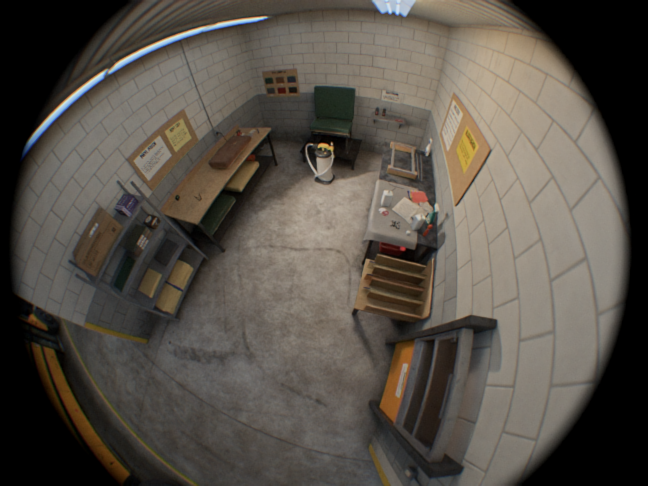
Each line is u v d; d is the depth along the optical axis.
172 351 2.180
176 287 2.332
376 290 2.085
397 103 2.859
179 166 2.349
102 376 1.761
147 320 2.233
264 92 3.316
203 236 2.851
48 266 0.706
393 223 1.990
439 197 2.036
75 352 1.846
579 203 0.294
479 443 0.408
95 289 1.363
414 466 0.697
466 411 0.632
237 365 2.129
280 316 2.436
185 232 2.767
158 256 2.192
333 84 2.899
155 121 1.677
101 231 1.157
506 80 0.632
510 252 0.743
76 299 1.077
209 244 3.033
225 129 2.988
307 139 4.179
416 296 2.016
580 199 0.287
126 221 1.448
